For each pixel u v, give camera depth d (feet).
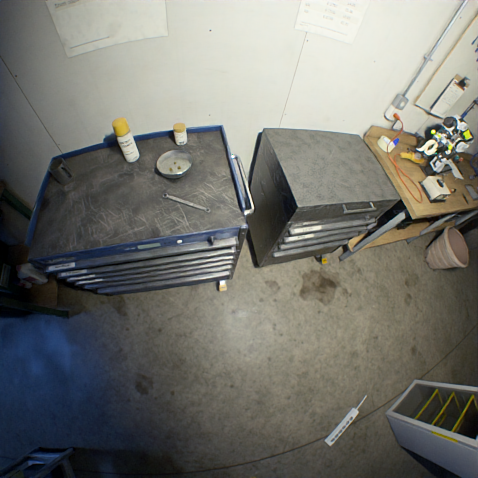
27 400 3.028
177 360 4.241
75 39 1.262
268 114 3.038
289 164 2.753
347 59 2.114
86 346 4.044
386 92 2.627
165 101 2.468
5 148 1.975
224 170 2.630
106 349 4.106
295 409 3.932
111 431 3.236
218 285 5.086
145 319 4.549
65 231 2.067
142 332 4.411
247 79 2.397
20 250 4.264
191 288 4.988
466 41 1.332
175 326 4.568
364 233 5.308
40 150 2.362
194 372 4.167
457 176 3.852
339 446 3.460
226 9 1.453
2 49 0.931
